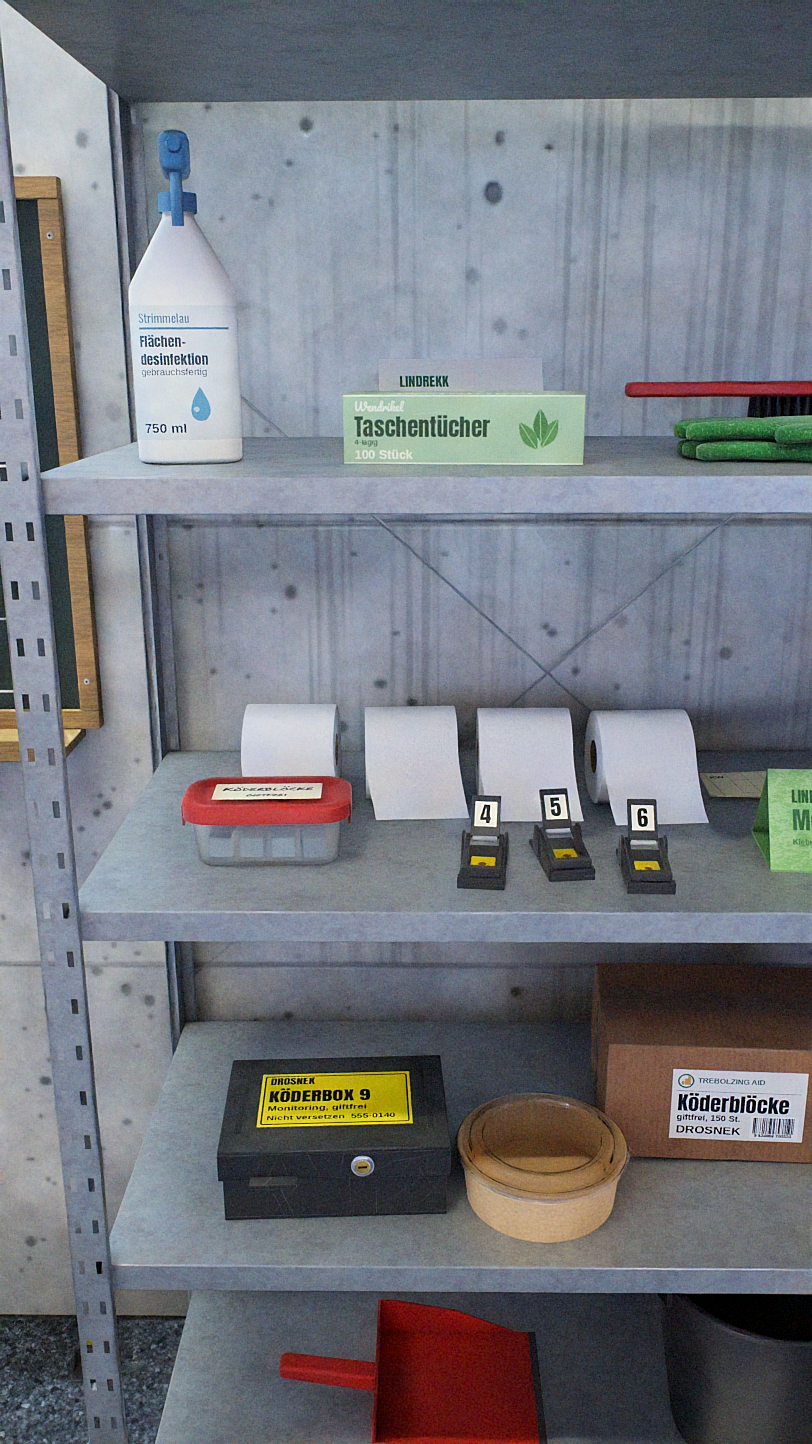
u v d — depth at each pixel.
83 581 1.546
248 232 1.442
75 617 1.560
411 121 1.405
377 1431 1.529
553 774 1.359
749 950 1.705
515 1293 1.756
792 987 1.497
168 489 1.026
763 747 1.618
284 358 1.483
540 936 1.142
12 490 1.017
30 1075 1.780
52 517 1.531
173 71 1.219
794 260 1.442
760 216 1.429
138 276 1.087
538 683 1.597
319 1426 1.540
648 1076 1.386
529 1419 1.547
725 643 1.578
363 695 1.605
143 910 1.142
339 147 1.414
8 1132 1.808
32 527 1.056
